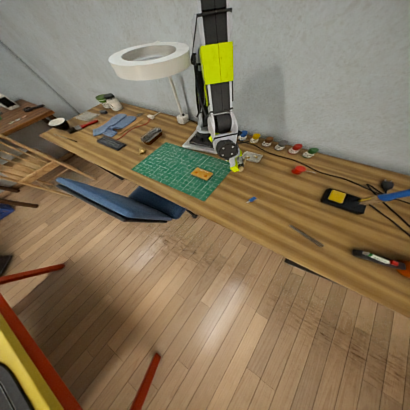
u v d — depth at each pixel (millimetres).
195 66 329
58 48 796
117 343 872
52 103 1419
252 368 775
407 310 328
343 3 279
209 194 532
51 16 627
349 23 296
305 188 515
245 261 1049
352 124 457
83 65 827
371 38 300
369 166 542
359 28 296
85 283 1059
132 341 871
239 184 548
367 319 838
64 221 1349
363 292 351
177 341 855
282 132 605
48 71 1090
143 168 630
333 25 307
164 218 663
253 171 575
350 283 363
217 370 782
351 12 284
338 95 409
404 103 362
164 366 806
